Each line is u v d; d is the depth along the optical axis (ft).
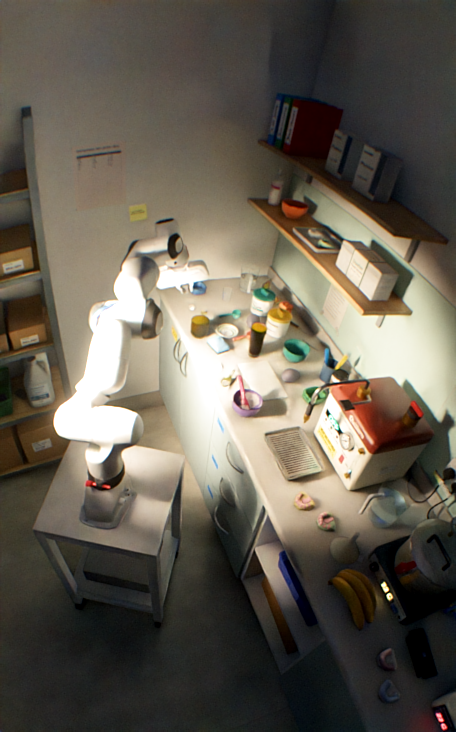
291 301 6.360
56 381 6.636
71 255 5.139
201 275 4.741
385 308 4.146
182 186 4.745
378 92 2.932
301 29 2.727
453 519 3.882
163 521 4.782
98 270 5.558
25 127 2.592
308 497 4.774
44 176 3.871
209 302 6.152
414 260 3.899
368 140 3.503
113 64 2.763
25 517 7.412
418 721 3.951
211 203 5.147
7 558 7.052
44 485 7.727
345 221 4.541
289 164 4.815
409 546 3.977
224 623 7.136
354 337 5.380
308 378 5.662
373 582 4.508
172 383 7.277
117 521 4.676
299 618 5.588
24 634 6.580
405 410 4.423
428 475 4.988
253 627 7.174
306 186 4.855
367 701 3.979
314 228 4.750
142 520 4.753
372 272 3.958
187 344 5.674
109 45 2.498
